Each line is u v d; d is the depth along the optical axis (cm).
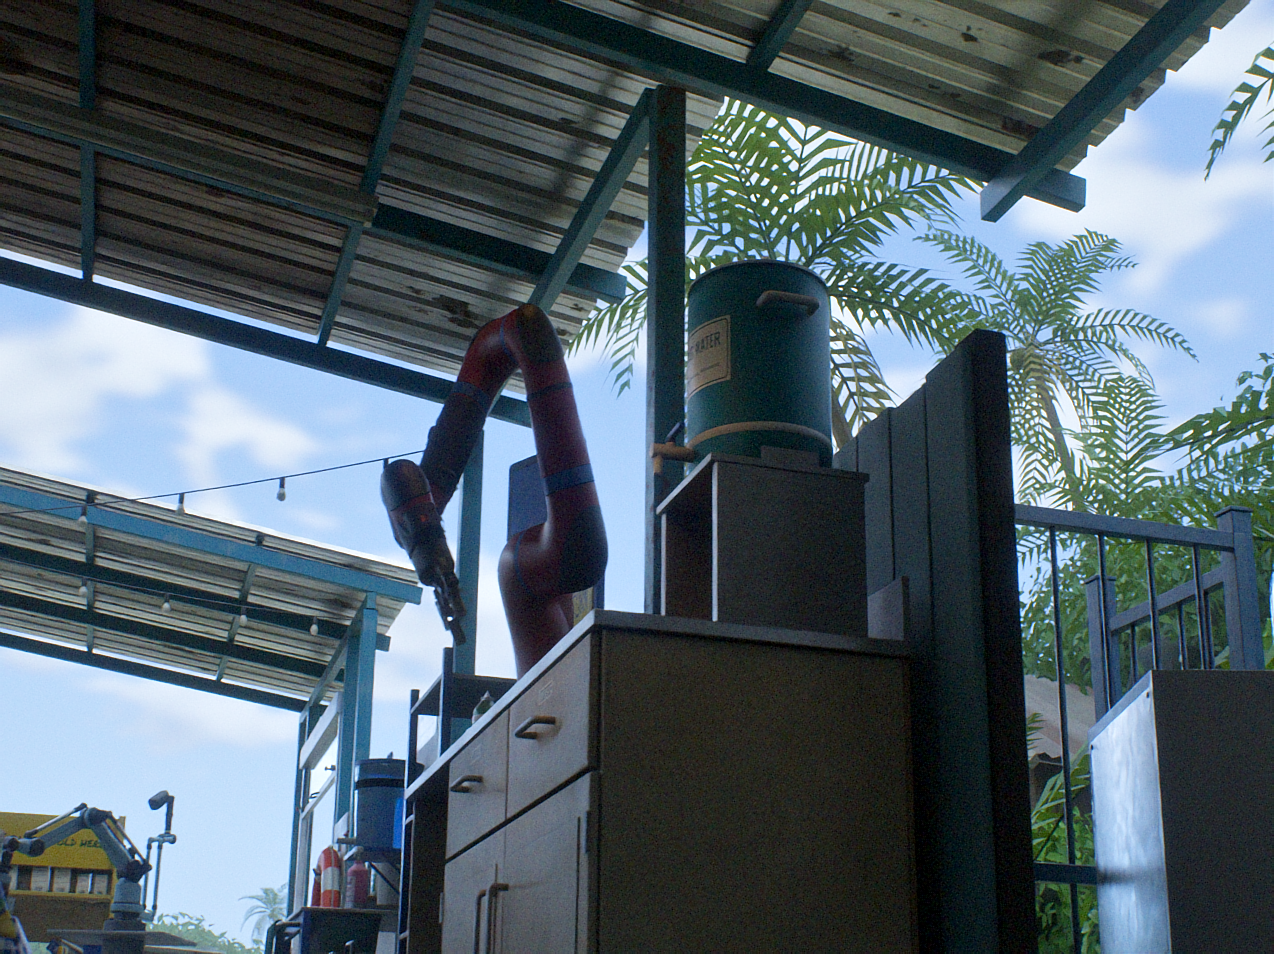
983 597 251.5
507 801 286.5
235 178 510.0
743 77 446.0
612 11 445.3
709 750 243.7
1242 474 2284.6
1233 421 677.3
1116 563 2768.9
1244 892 257.8
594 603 429.5
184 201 576.1
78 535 937.8
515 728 285.8
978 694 246.2
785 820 244.4
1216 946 255.8
